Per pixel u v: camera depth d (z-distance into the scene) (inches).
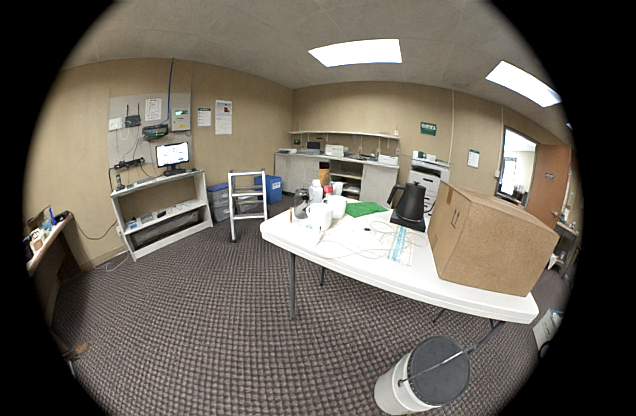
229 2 20.82
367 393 18.44
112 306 24.05
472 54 21.43
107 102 26.03
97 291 24.67
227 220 90.65
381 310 39.47
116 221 45.38
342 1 23.22
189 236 71.70
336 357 27.81
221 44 45.84
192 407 11.75
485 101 45.72
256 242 72.11
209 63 60.92
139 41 19.04
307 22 36.94
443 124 72.31
